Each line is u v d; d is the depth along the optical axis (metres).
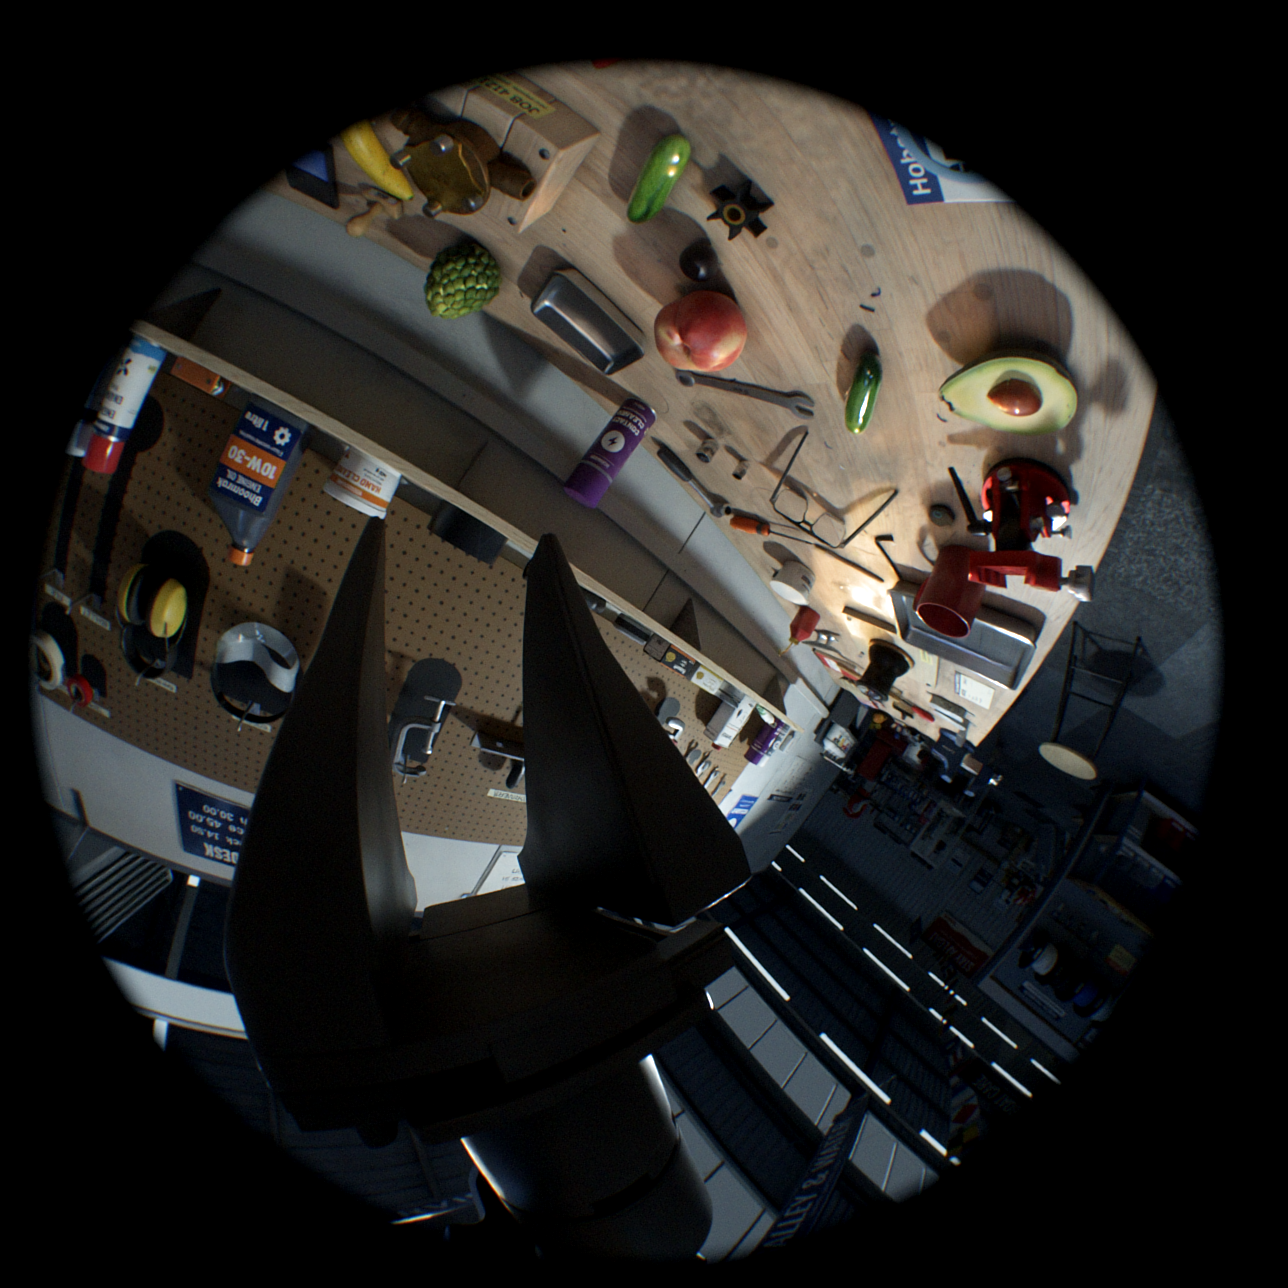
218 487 0.240
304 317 0.248
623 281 0.254
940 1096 2.440
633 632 0.690
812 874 9.705
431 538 0.516
